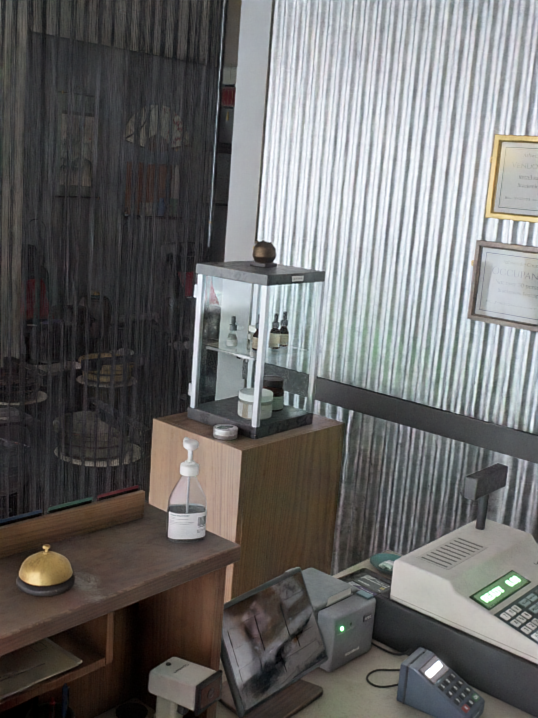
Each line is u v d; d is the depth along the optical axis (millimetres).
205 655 1537
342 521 3024
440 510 2778
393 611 1918
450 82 2595
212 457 2369
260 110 3077
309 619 1764
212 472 2375
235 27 7162
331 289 2957
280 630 1695
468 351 2643
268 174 3101
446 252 2652
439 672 1723
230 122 10447
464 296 2643
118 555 1424
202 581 1522
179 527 1478
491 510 2644
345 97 2840
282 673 1665
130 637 1649
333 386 2965
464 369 2654
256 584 2451
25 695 1323
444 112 2626
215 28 4379
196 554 1451
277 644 1680
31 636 1195
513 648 1743
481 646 1780
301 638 1731
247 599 1658
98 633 1442
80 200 3977
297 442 2468
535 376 2509
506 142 2479
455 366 2686
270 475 2404
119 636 1627
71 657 1420
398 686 1727
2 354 6919
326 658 1770
